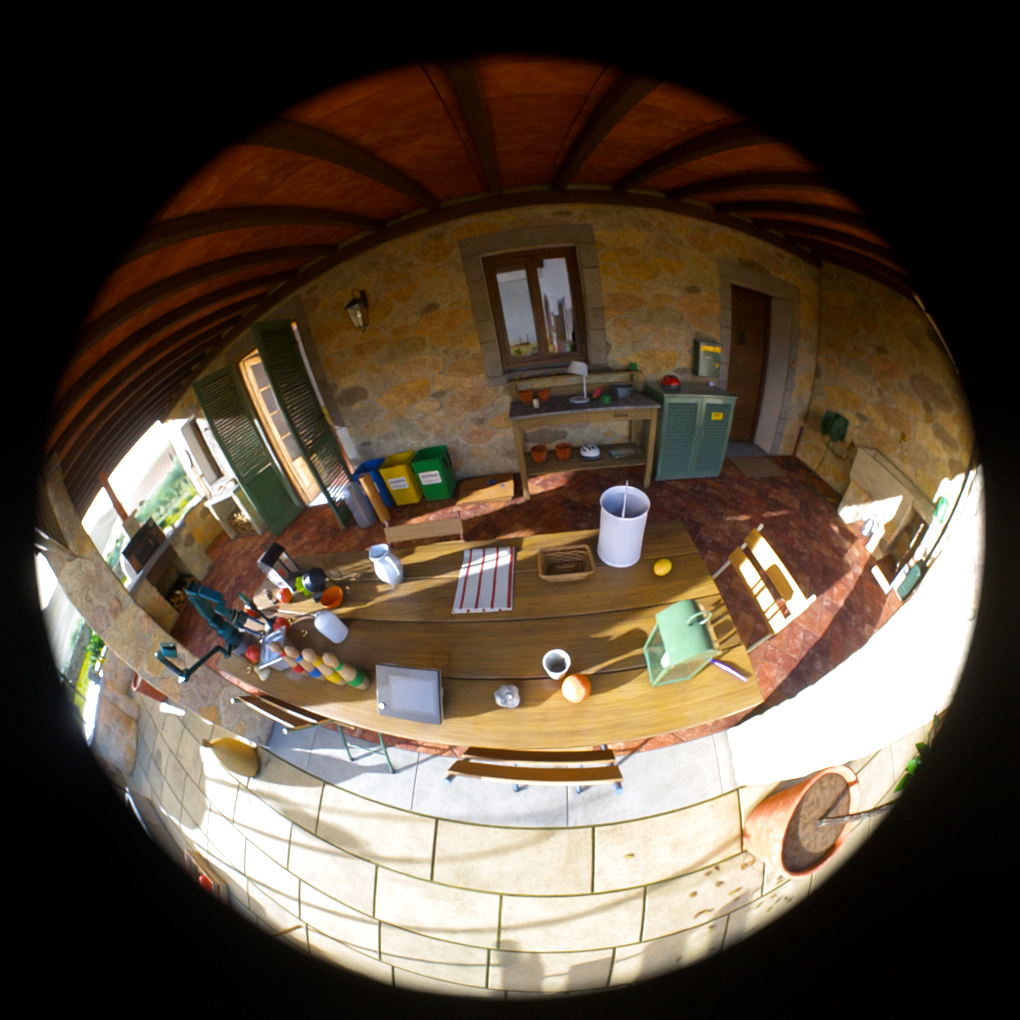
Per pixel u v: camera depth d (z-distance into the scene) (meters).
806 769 0.323
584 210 1.355
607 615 0.872
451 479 3.085
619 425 2.776
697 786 0.759
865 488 1.231
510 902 0.458
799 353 1.756
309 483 3.755
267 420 2.834
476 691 0.746
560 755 0.607
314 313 1.944
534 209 1.394
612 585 0.961
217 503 3.177
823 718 0.359
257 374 2.561
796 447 2.342
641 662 0.721
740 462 2.690
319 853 0.558
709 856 0.418
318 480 2.536
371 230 1.339
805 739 0.400
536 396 2.567
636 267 1.679
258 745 1.065
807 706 0.456
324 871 0.460
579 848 0.674
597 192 1.158
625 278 1.775
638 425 2.754
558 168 0.868
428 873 0.592
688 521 2.154
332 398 2.619
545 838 0.745
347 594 1.134
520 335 10.740
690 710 0.567
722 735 0.913
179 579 2.602
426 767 1.089
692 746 0.933
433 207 1.265
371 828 0.775
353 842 0.681
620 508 1.053
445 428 2.907
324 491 2.627
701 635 0.511
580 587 0.982
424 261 1.740
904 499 0.701
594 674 0.740
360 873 0.520
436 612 0.999
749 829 0.409
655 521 2.234
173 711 1.023
